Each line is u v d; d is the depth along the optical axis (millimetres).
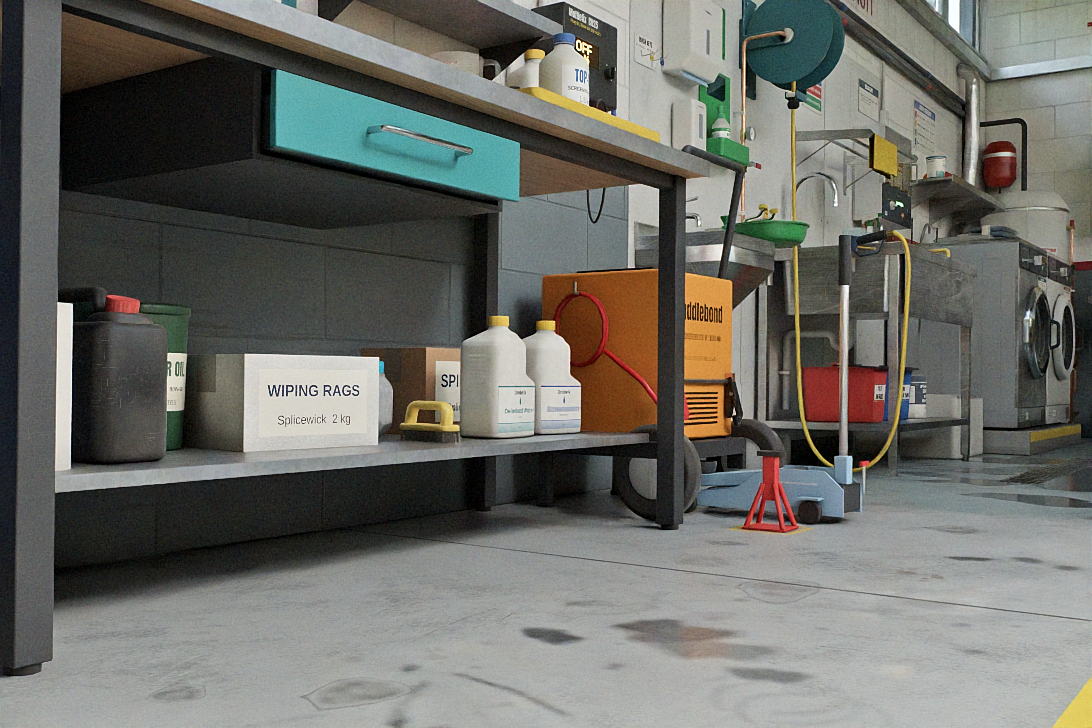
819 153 5132
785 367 4730
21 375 1310
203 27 1534
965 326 5051
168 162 1762
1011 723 1172
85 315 1854
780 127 4760
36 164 1324
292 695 1250
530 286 3259
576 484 3463
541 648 1478
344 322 2637
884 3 5907
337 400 2039
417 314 2850
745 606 1765
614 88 3398
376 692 1265
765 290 4505
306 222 2322
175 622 1612
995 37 7667
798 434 4932
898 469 4548
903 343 4090
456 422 2574
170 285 2237
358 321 2675
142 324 1647
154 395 1655
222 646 1472
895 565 2172
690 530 2648
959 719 1184
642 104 3788
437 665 1386
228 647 1467
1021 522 2859
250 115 1648
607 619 1660
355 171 1835
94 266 2098
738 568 2120
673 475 2640
